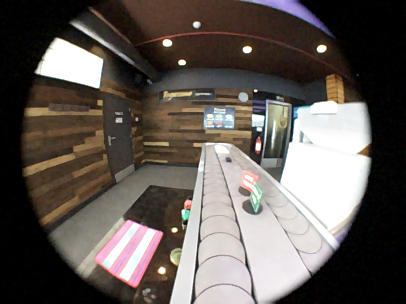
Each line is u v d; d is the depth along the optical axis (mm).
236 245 162
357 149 133
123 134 2199
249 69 2306
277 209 244
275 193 323
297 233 143
